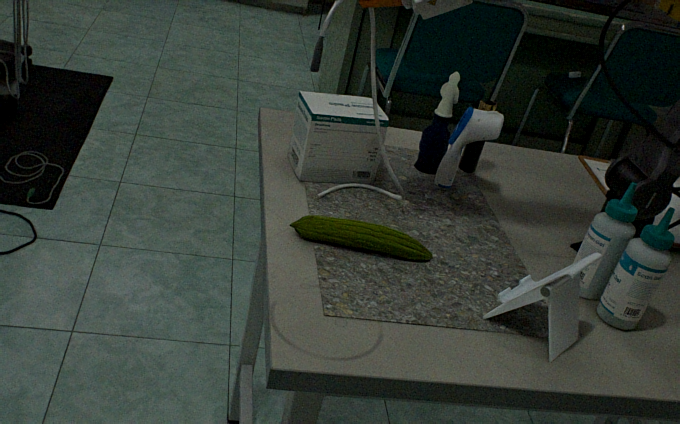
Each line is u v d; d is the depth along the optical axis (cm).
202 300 200.0
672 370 86.4
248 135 301.7
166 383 170.1
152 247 217.0
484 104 118.6
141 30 391.0
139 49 364.5
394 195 108.9
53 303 186.1
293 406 80.7
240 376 152.7
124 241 216.6
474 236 105.1
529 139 346.3
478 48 252.8
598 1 328.5
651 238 86.3
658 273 87.0
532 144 348.0
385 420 174.7
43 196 227.7
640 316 90.8
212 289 205.2
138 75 333.9
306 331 78.3
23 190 228.3
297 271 87.9
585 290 95.7
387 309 84.7
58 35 357.5
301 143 108.0
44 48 338.4
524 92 335.3
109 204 232.7
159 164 263.3
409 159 124.5
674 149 95.3
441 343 81.5
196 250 220.5
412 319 84.1
